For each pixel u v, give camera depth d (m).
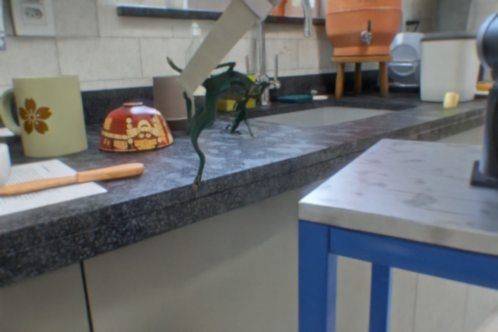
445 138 0.974
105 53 0.970
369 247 0.311
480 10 1.843
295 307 0.683
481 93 1.244
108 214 0.408
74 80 0.642
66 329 0.423
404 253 0.297
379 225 0.301
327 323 0.348
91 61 0.952
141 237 0.438
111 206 0.409
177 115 0.819
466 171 0.402
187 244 0.510
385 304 0.600
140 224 0.434
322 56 1.501
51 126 0.623
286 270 0.651
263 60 1.209
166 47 1.074
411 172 0.404
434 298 1.098
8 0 0.823
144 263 0.472
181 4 1.070
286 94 1.381
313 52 1.464
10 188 0.445
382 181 0.379
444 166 0.422
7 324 0.383
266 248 0.610
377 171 0.412
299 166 0.594
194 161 0.573
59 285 0.410
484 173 0.372
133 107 0.670
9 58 0.841
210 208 0.495
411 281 0.980
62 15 0.894
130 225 0.427
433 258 0.287
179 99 0.815
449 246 0.279
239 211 0.560
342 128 0.799
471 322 1.357
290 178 0.585
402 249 0.298
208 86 0.341
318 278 0.339
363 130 0.770
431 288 1.072
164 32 1.063
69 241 0.386
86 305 0.445
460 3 1.900
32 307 0.396
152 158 0.599
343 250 0.323
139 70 1.034
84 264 0.424
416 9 1.894
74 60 0.926
